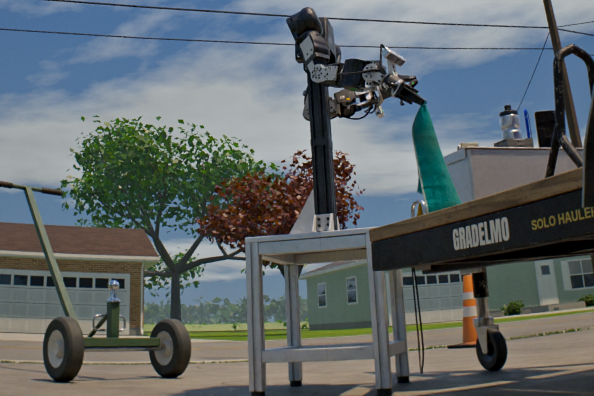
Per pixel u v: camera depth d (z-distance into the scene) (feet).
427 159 6.006
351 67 6.952
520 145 7.170
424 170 5.968
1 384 7.288
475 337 13.551
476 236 4.366
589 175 2.619
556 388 5.087
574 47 6.554
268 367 11.086
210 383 8.021
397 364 7.030
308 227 7.268
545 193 3.769
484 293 7.806
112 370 10.606
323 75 7.185
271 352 6.240
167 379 8.734
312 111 7.828
